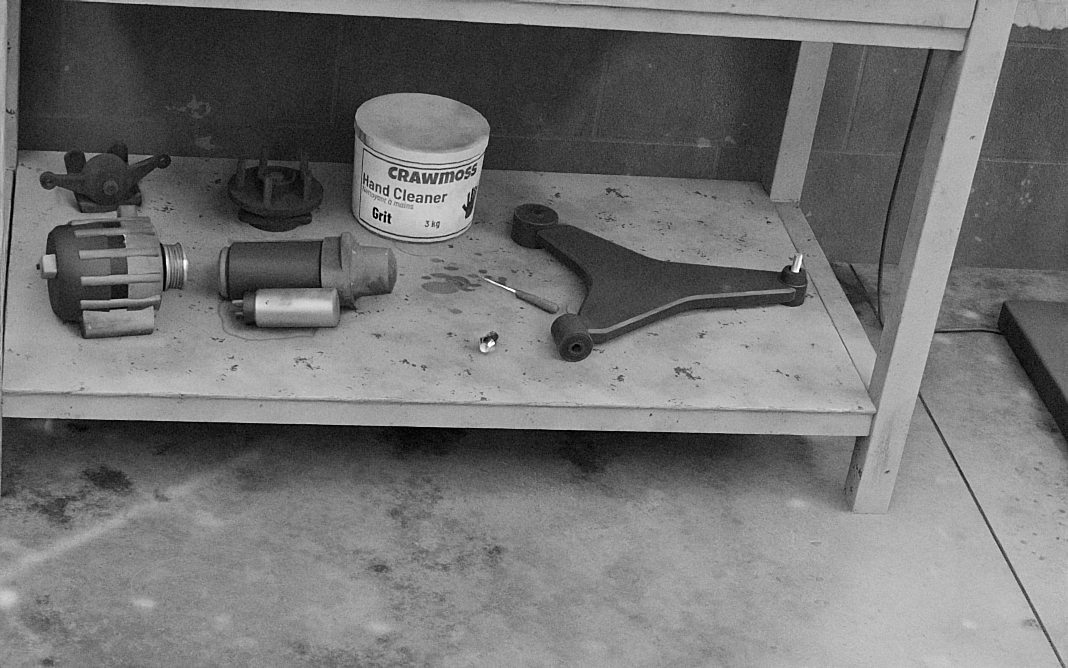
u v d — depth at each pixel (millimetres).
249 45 3345
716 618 2861
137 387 2834
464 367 2972
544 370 2991
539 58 3428
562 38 3416
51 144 3380
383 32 3366
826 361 3103
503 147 3499
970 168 2830
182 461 3000
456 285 3149
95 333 2898
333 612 2774
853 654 2834
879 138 3591
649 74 3470
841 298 3270
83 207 3180
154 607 2737
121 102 3362
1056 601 2984
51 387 2809
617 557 2944
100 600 2734
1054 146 3648
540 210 3274
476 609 2815
